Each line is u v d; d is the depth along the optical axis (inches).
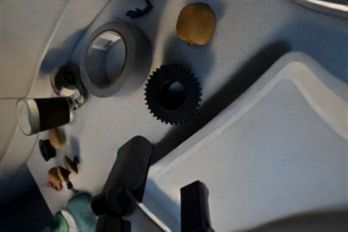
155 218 8.66
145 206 8.82
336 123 5.54
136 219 9.14
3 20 6.85
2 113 10.97
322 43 5.59
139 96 9.46
